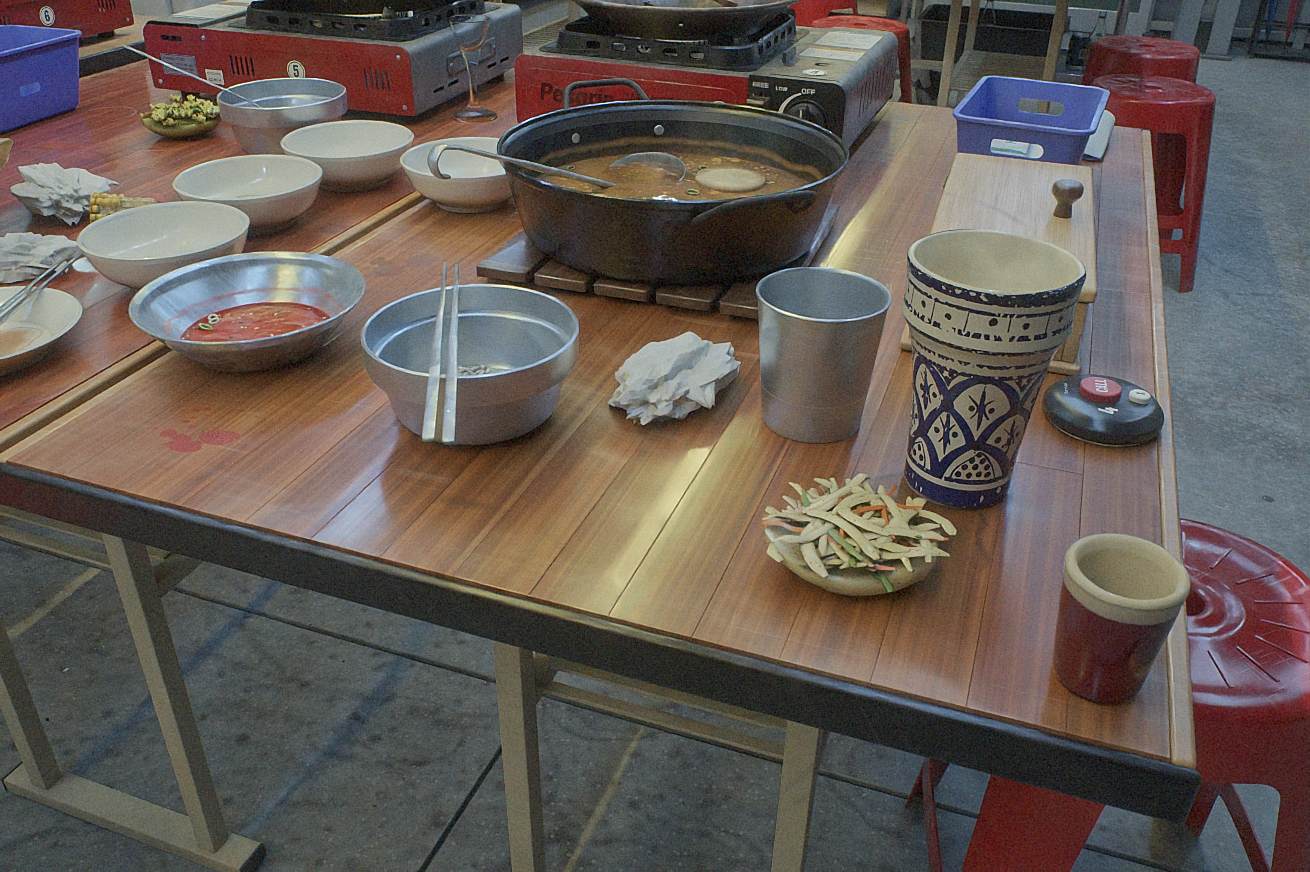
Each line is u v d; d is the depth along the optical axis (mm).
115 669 1534
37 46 1194
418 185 974
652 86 1128
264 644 1584
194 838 1262
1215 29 5127
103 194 917
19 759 1390
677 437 664
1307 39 5340
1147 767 449
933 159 1163
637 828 1319
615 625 518
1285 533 1862
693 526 586
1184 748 456
